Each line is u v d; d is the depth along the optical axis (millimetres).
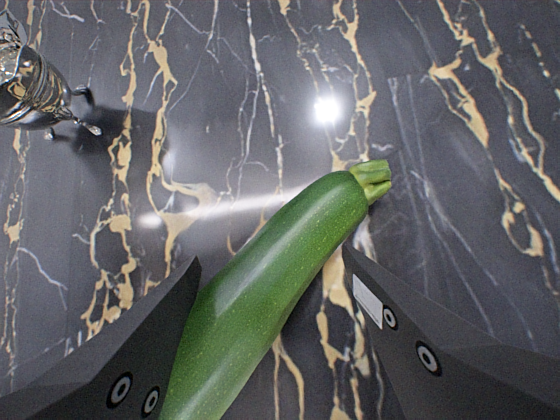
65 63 185
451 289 111
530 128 118
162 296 75
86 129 168
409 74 134
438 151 124
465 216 116
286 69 149
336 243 96
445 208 118
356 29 146
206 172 145
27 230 161
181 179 147
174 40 170
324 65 145
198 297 96
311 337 118
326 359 115
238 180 140
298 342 118
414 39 138
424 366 56
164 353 75
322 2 154
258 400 116
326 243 93
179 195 145
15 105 122
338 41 146
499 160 118
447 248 114
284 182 135
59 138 171
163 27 174
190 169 147
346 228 94
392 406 106
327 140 135
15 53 138
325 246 93
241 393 118
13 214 165
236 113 149
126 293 139
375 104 134
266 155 140
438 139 125
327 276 122
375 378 110
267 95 148
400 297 66
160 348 73
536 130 117
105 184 157
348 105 137
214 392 80
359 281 86
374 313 78
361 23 146
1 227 165
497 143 119
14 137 179
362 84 138
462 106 126
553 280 105
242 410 117
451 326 55
